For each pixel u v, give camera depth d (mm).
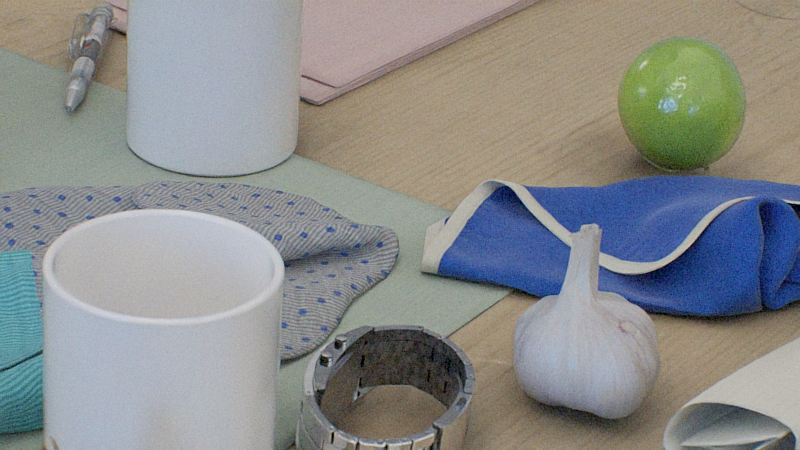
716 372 914
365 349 865
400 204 1028
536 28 1232
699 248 959
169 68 1017
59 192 981
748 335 943
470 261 966
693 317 954
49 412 771
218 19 1001
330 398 837
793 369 812
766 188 1014
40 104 1098
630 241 994
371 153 1076
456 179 1057
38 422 835
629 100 1038
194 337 734
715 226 957
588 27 1239
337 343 843
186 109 1023
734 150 1107
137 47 1027
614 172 1076
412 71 1168
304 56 1161
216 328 736
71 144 1061
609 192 1033
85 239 786
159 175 1038
